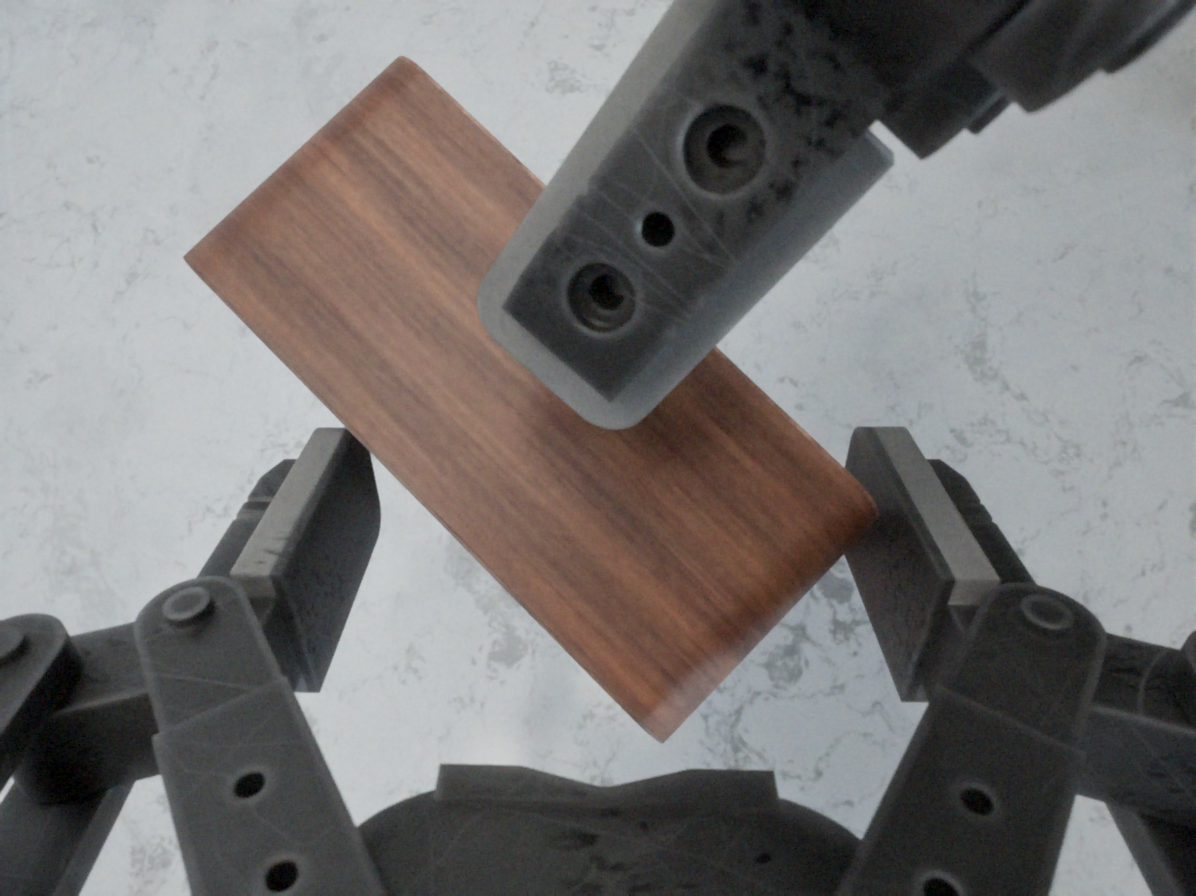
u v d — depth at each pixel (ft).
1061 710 0.238
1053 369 0.878
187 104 1.171
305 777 0.208
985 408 0.874
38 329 1.073
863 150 0.202
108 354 1.045
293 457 0.962
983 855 0.185
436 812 0.220
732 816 0.216
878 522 0.361
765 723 0.799
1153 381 0.860
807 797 0.773
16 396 1.042
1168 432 0.840
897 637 0.337
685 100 0.191
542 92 1.094
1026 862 0.183
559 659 0.845
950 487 0.362
